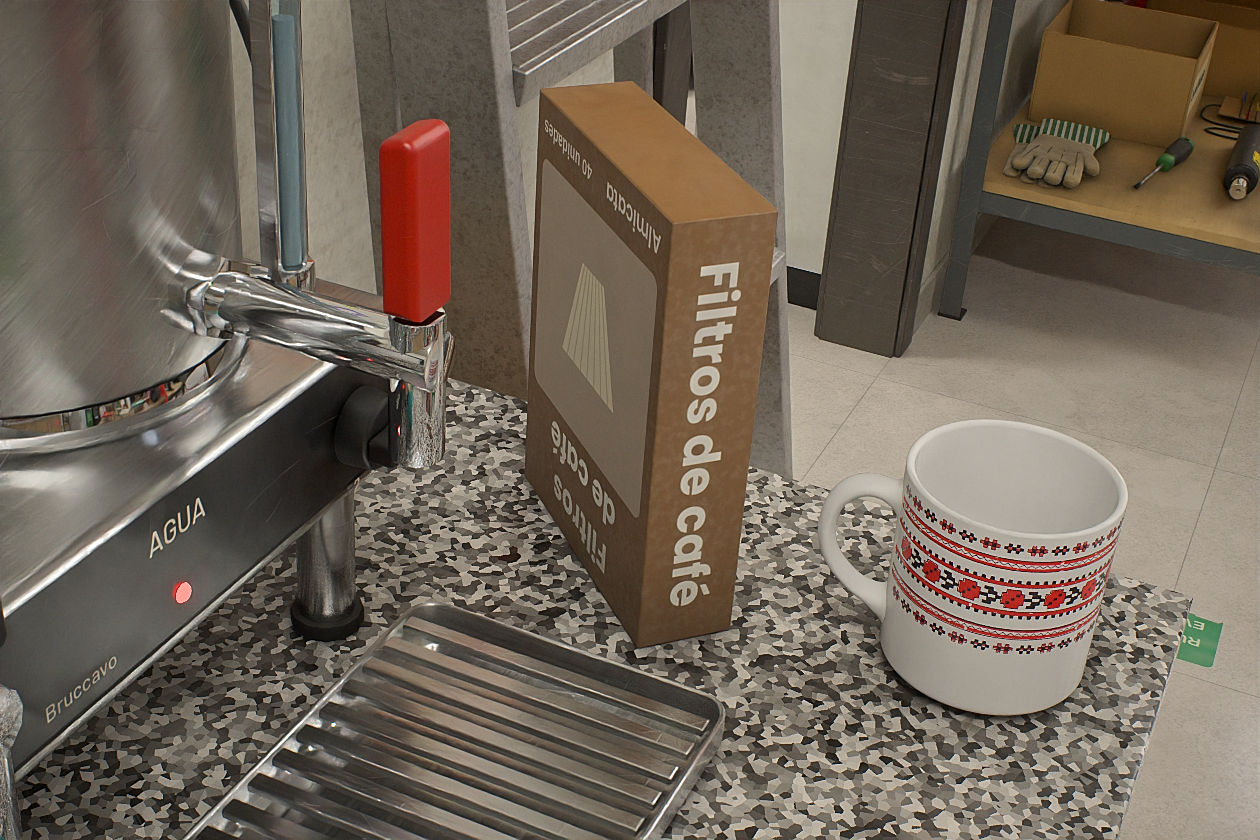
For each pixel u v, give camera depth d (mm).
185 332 541
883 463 2534
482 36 923
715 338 619
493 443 803
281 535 580
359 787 581
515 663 642
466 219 979
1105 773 635
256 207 1048
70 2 467
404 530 739
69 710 497
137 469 520
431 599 699
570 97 682
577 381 697
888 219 2704
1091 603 637
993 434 676
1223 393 2781
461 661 640
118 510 502
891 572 663
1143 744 650
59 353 513
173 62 500
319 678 653
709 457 645
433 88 950
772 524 760
